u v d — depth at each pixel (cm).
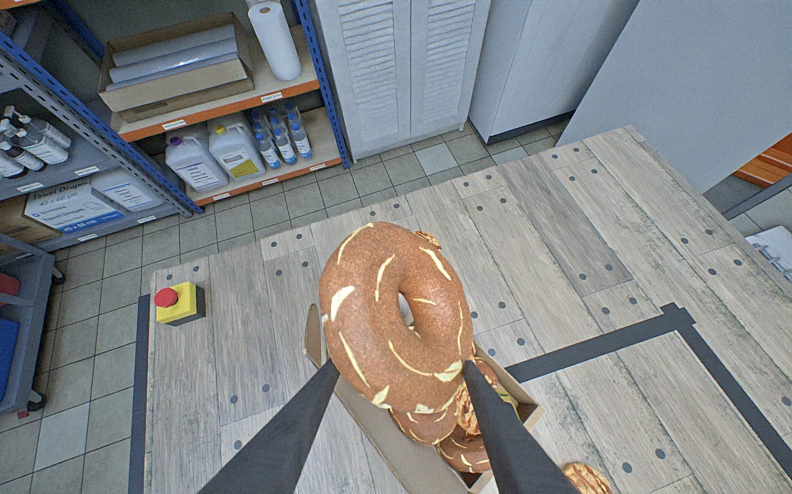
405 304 62.6
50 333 140.9
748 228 117.8
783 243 103.9
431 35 123.7
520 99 147.9
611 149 76.8
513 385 48.6
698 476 47.4
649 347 56.0
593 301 60.3
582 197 71.1
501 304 61.3
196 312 61.4
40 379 131.9
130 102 111.3
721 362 54.1
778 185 105.8
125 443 118.7
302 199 165.6
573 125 144.6
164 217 166.4
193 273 69.0
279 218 161.1
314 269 67.4
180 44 122.2
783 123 92.6
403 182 166.2
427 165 170.4
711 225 65.9
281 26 108.3
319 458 51.7
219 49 118.9
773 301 58.1
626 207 69.2
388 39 119.5
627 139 77.9
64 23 117.8
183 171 144.4
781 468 47.2
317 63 118.1
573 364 55.5
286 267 68.1
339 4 104.1
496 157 169.7
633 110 121.4
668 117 113.9
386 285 13.6
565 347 56.9
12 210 138.7
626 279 61.9
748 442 48.8
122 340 137.2
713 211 67.3
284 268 68.0
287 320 62.7
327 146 168.1
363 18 110.9
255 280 67.2
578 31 125.2
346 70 124.3
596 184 72.5
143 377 59.8
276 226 159.0
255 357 59.8
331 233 71.3
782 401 51.0
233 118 147.2
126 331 138.9
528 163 76.6
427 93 147.4
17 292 137.6
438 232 69.5
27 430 123.2
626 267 63.0
